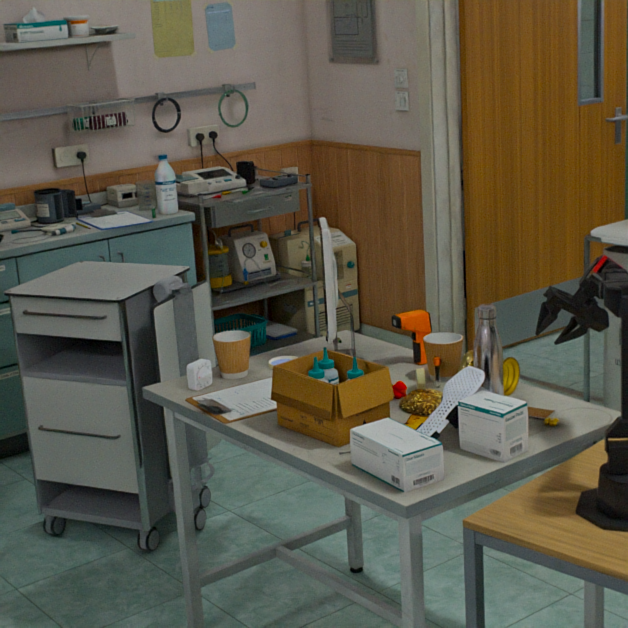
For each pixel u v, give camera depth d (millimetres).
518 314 5788
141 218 4967
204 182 5311
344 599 3570
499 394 2856
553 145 5717
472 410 2607
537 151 5657
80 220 5017
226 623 3478
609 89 5888
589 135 5861
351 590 3235
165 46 5419
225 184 5376
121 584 3744
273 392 2829
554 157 5737
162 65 5429
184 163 5581
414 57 5293
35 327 3849
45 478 4016
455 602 3513
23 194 5128
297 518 4122
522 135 5575
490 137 5451
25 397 3950
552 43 5582
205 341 3969
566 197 5844
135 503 4045
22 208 5114
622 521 2288
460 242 5524
